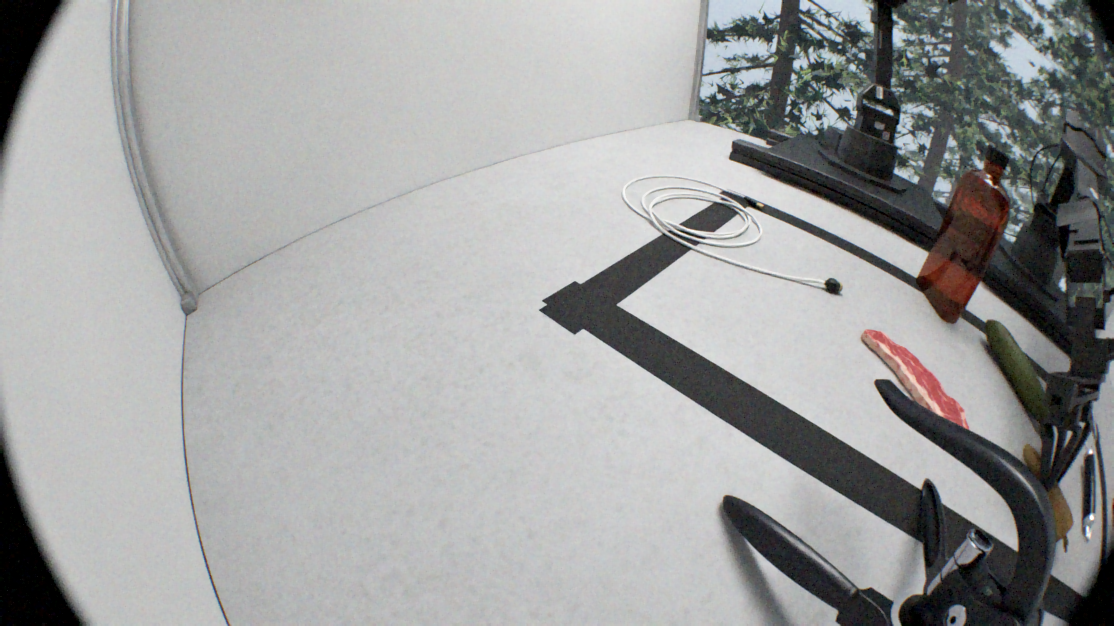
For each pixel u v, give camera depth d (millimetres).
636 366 248
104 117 90
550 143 647
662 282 326
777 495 169
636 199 470
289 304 286
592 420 214
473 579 136
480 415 213
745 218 432
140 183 176
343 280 318
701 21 787
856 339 268
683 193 487
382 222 413
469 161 540
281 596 103
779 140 799
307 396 210
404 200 465
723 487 177
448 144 497
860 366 243
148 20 96
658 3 653
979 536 54
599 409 220
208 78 203
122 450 74
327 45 296
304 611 101
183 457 142
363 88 361
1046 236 274
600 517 166
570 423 212
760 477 179
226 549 110
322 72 311
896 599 99
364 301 294
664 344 265
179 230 246
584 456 195
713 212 451
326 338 256
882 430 193
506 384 233
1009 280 318
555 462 191
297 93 301
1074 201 100
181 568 71
